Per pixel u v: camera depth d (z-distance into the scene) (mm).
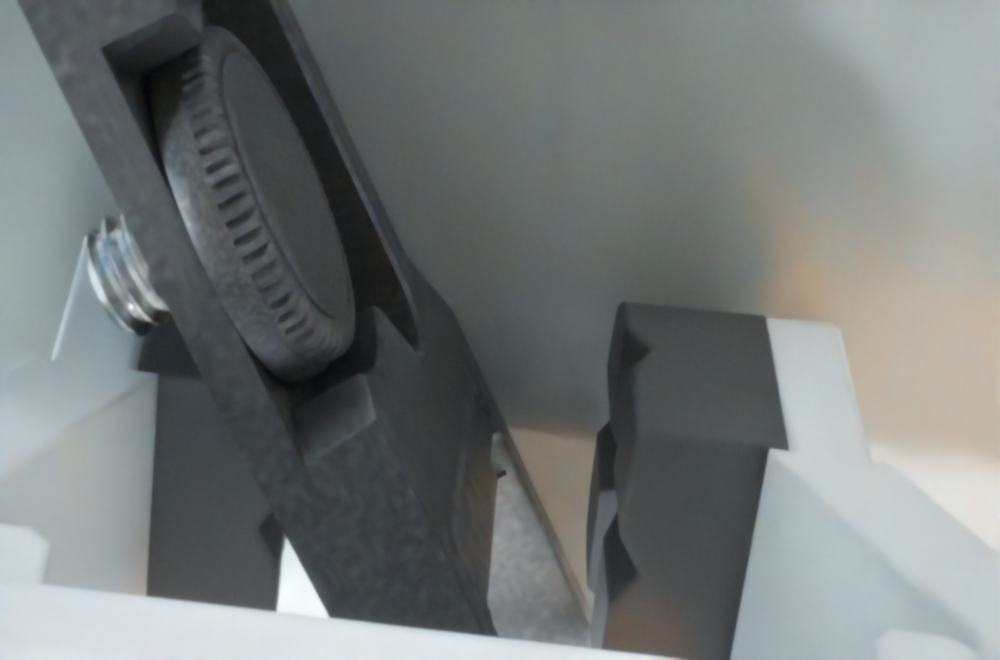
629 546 147
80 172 162
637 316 154
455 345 161
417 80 159
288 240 132
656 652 150
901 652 126
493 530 152
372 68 159
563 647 111
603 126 160
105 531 140
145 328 138
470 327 166
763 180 161
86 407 136
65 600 109
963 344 166
